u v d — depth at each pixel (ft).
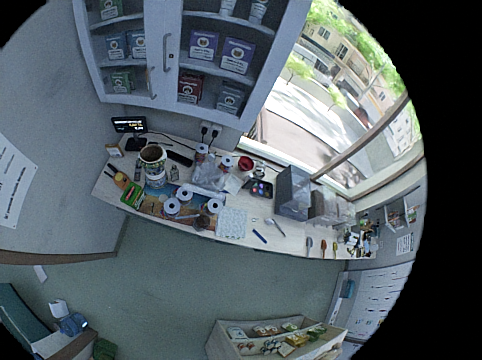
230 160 2.769
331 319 3.009
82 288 3.854
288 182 2.548
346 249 2.833
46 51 0.512
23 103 0.642
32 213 1.202
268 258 5.134
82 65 1.225
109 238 4.035
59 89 1.097
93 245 3.130
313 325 2.439
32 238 1.177
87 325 3.069
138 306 3.995
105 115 2.383
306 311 3.927
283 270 4.926
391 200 1.605
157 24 0.735
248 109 1.473
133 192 2.302
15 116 0.602
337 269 4.808
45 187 1.436
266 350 2.003
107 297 3.935
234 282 4.701
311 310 3.908
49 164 1.435
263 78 1.056
